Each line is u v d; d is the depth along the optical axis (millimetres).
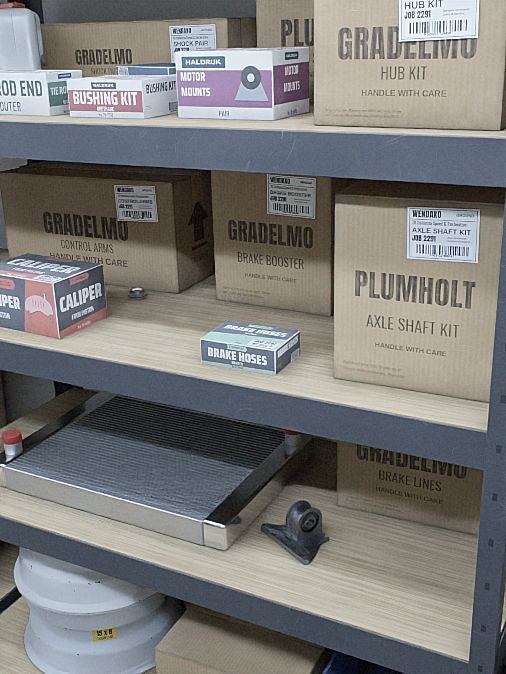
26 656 2056
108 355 1470
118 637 1980
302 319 1618
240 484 1707
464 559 1548
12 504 1772
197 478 1745
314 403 1278
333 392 1296
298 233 1602
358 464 1675
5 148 1402
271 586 1490
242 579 1511
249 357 1374
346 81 1140
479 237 1168
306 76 1335
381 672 1966
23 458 1849
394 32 1090
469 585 1477
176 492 1695
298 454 1842
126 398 2132
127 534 1655
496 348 1112
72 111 1394
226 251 1694
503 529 1194
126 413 2049
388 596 1455
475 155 1046
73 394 2297
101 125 1295
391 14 1084
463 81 1069
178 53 1297
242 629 1874
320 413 1279
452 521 1627
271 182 1593
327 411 1272
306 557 1552
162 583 1568
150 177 1772
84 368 1482
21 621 2178
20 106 1448
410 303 1245
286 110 1290
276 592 1474
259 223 1636
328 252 1584
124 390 1454
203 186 1830
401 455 1627
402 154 1089
